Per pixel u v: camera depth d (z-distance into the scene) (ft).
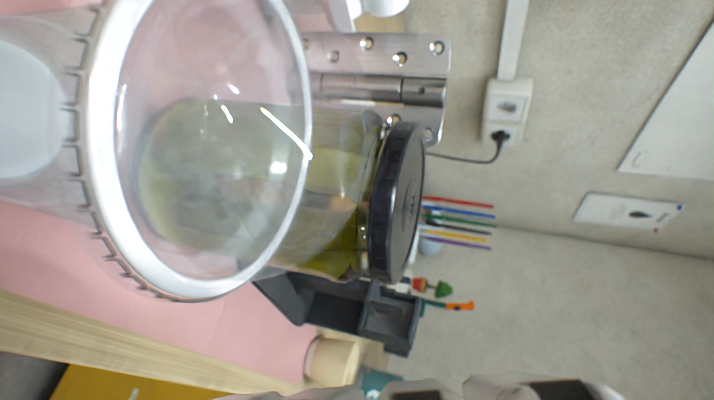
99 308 0.681
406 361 3.752
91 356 0.686
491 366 3.587
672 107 2.378
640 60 2.192
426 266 4.173
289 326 1.441
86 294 0.654
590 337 3.544
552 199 3.551
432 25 2.360
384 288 1.289
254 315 1.188
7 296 0.547
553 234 4.077
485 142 2.905
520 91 2.438
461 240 4.237
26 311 0.573
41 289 0.584
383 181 0.557
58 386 3.035
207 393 2.781
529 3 2.088
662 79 2.255
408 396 0.190
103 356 0.709
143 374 0.807
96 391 2.953
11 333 0.559
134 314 0.755
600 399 0.171
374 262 0.592
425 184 3.924
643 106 2.444
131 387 2.914
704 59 2.076
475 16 2.235
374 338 1.404
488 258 4.082
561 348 3.547
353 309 1.508
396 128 0.609
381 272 0.605
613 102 2.479
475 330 3.765
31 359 3.054
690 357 3.325
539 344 3.597
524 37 2.263
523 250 4.050
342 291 1.270
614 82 2.355
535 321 3.699
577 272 3.839
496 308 3.825
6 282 0.539
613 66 2.268
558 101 2.589
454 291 3.985
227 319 1.052
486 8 2.177
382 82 1.062
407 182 0.639
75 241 0.622
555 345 3.568
